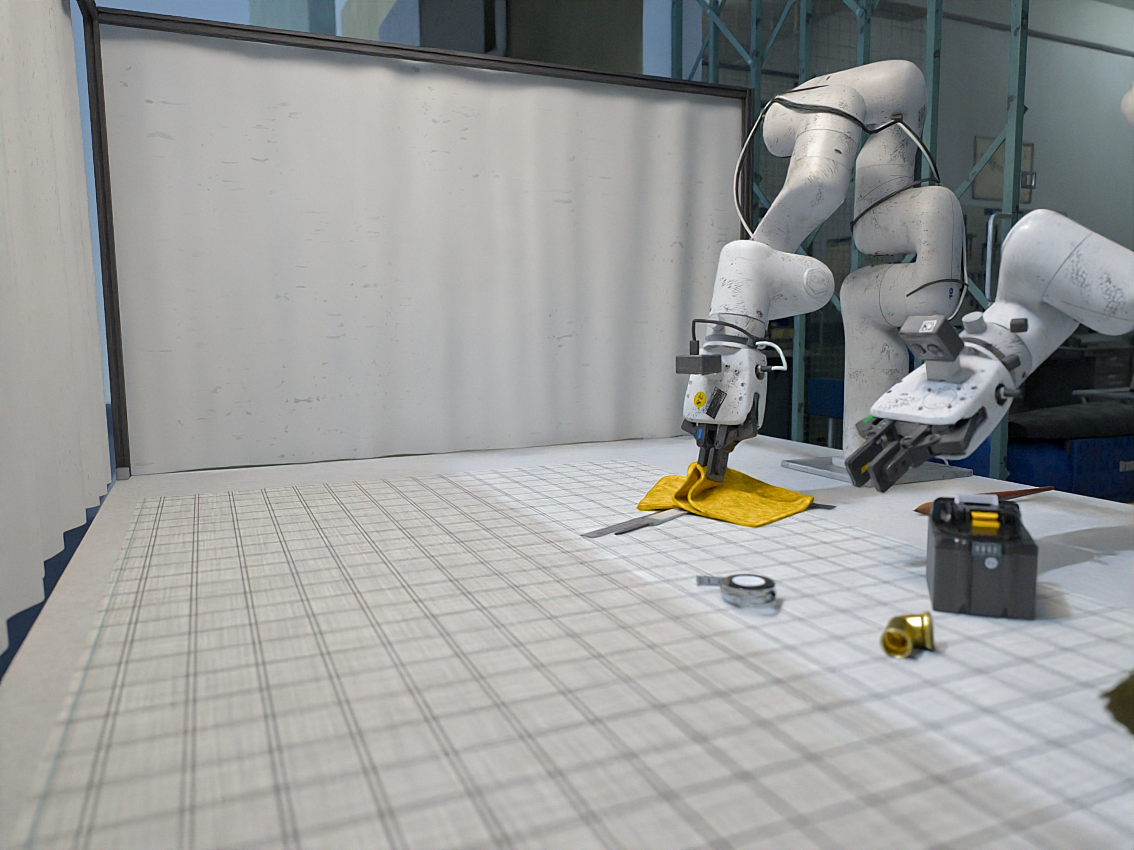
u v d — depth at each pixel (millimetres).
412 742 478
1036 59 6193
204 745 477
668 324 1753
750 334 1051
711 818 401
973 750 462
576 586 761
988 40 5970
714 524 991
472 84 1552
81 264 1162
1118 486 2693
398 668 582
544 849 379
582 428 1714
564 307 1663
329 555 873
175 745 477
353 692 544
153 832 395
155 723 504
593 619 675
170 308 1375
